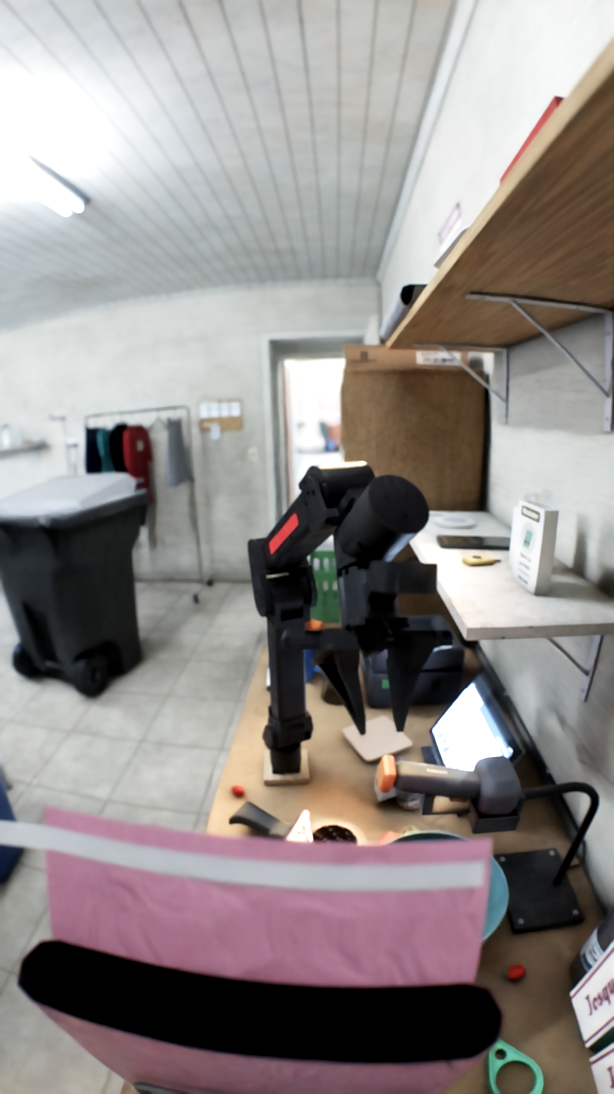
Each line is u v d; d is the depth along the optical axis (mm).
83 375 3715
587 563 645
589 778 579
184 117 1156
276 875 195
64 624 2224
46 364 3713
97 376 3707
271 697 757
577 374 635
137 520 2594
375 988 176
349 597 417
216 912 192
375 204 1923
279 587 665
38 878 1232
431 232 1480
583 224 277
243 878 196
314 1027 203
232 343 3518
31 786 1671
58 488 2409
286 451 5126
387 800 733
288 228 2252
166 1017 223
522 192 247
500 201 272
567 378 671
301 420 7920
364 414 1143
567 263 371
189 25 717
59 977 200
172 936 191
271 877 195
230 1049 239
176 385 3669
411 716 966
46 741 1975
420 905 183
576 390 645
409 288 712
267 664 1223
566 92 435
